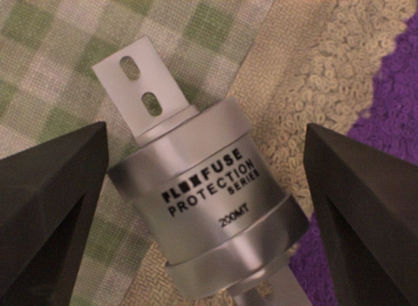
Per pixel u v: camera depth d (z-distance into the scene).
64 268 0.121
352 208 0.114
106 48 0.157
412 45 0.157
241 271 0.126
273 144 0.155
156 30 0.158
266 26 0.155
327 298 0.156
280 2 0.155
